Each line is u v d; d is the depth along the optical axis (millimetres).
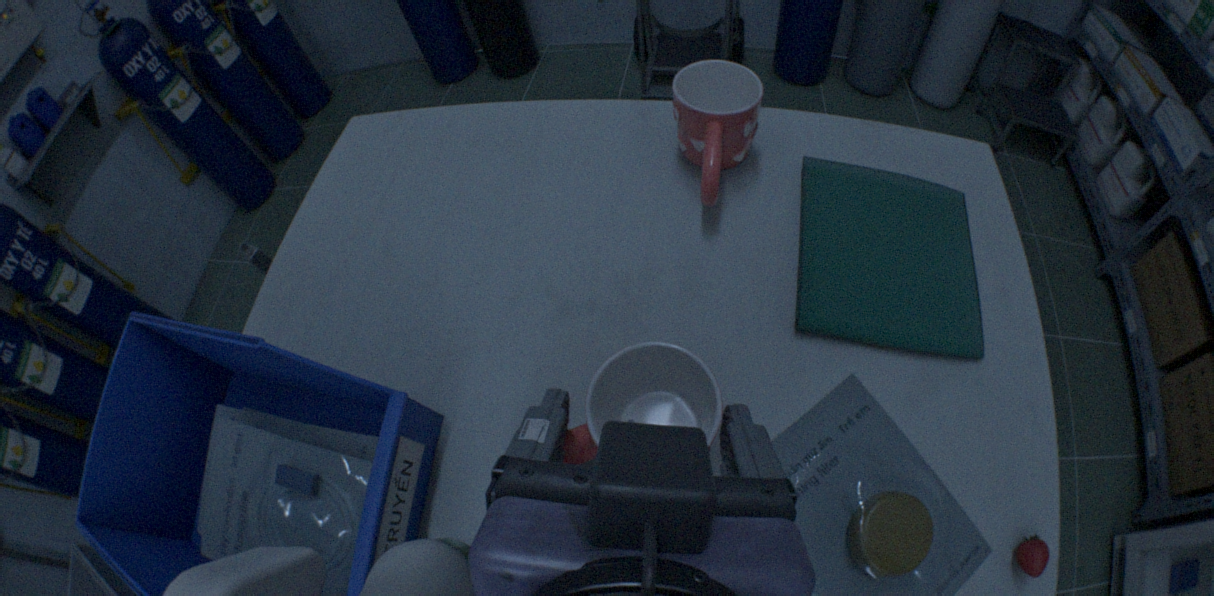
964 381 273
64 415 956
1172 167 740
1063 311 1140
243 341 206
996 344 279
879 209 323
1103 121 1070
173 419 274
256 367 279
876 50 1410
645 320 321
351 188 419
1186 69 759
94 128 977
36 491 732
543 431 191
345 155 445
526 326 330
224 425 270
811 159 346
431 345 333
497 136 419
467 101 1835
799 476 265
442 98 1874
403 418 259
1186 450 675
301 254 392
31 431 708
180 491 274
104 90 971
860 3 1466
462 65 1845
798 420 279
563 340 322
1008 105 1276
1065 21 1134
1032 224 1286
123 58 897
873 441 266
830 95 1620
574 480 145
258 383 334
